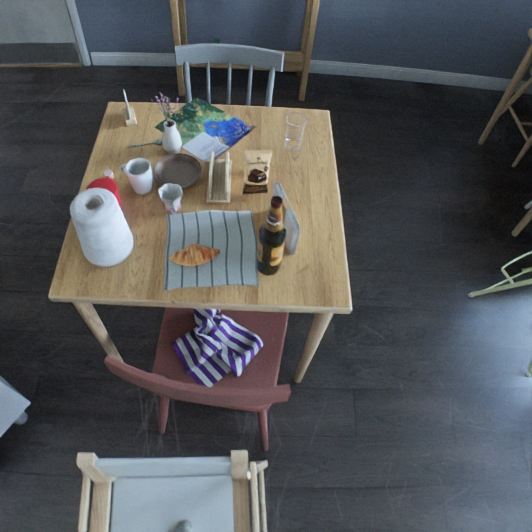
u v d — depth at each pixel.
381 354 1.890
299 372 1.693
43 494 1.521
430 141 2.636
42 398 1.710
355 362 1.866
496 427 1.733
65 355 1.814
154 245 1.242
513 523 1.537
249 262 1.226
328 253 1.256
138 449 1.633
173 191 1.287
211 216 1.304
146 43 2.773
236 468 0.874
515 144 2.681
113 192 1.185
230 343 1.400
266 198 1.352
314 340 1.413
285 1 2.534
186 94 1.720
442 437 1.707
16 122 2.561
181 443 1.655
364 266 2.126
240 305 1.158
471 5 2.499
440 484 1.610
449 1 2.487
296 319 1.961
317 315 1.284
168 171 1.387
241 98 2.752
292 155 1.456
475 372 1.860
